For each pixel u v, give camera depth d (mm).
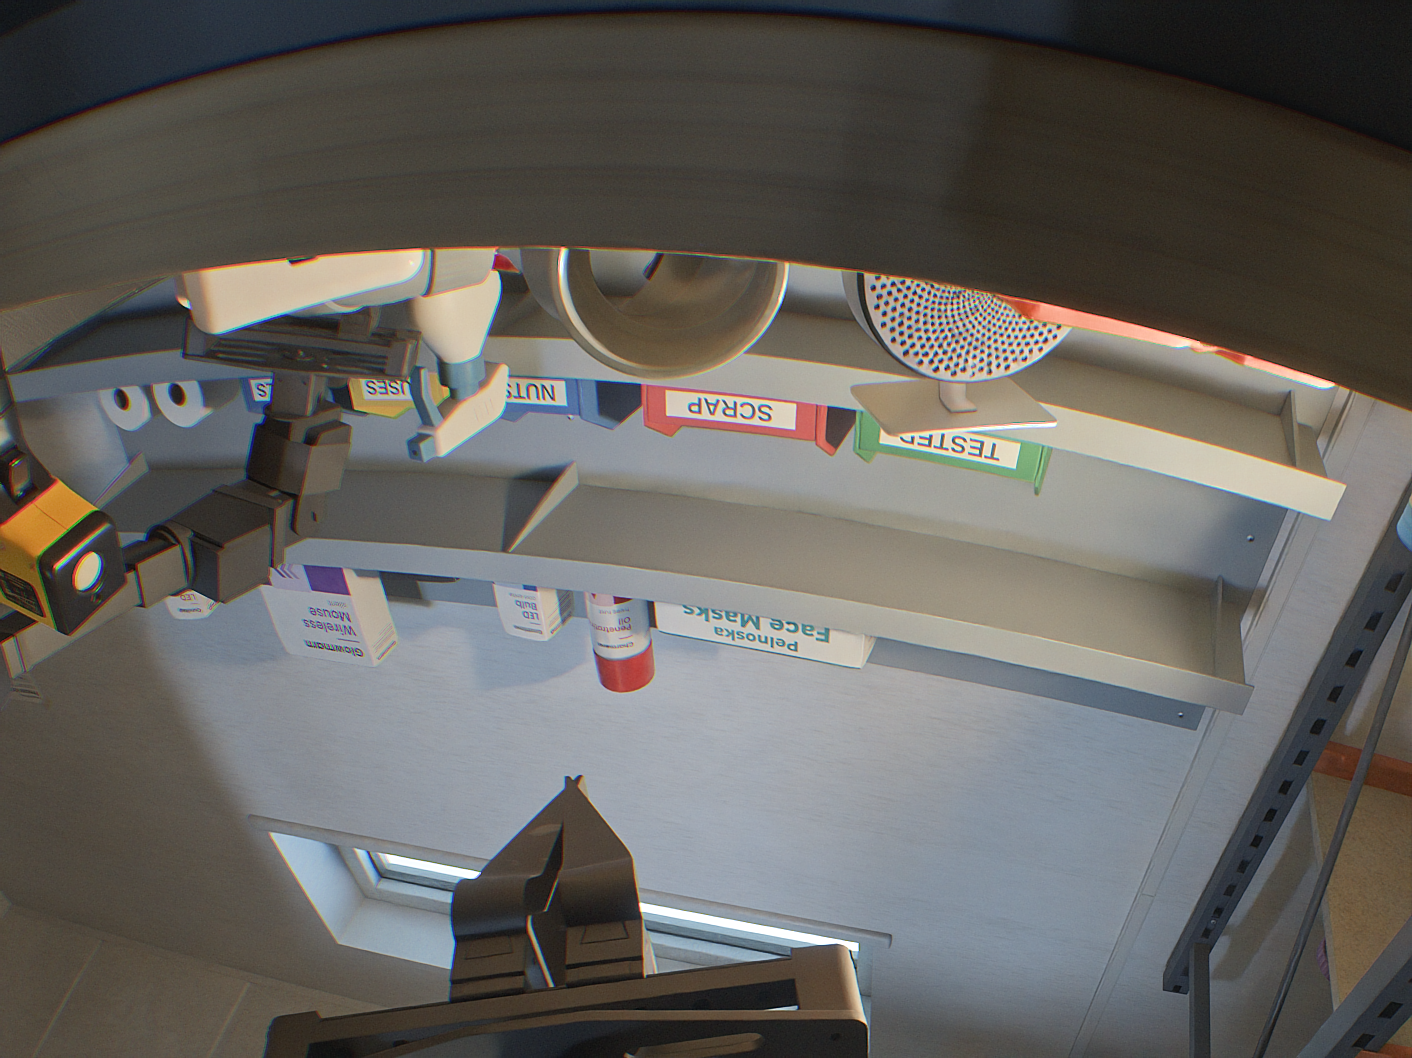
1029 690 1026
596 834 226
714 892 1363
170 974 1568
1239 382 727
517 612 796
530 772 1153
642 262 617
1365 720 1054
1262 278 117
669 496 811
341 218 93
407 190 93
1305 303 120
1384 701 828
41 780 1104
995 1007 1591
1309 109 117
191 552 332
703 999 206
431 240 101
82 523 206
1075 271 117
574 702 1053
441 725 1075
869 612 749
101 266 82
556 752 1123
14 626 236
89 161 64
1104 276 118
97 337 487
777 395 586
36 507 189
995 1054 1723
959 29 107
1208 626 880
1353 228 109
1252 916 1361
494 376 501
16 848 1273
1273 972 1473
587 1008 191
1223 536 858
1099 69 92
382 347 368
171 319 523
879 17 104
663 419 601
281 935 1516
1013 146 101
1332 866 904
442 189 95
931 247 114
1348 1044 764
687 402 591
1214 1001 1548
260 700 1011
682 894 1369
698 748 1121
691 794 1190
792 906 1385
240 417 656
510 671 1007
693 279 243
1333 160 101
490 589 891
